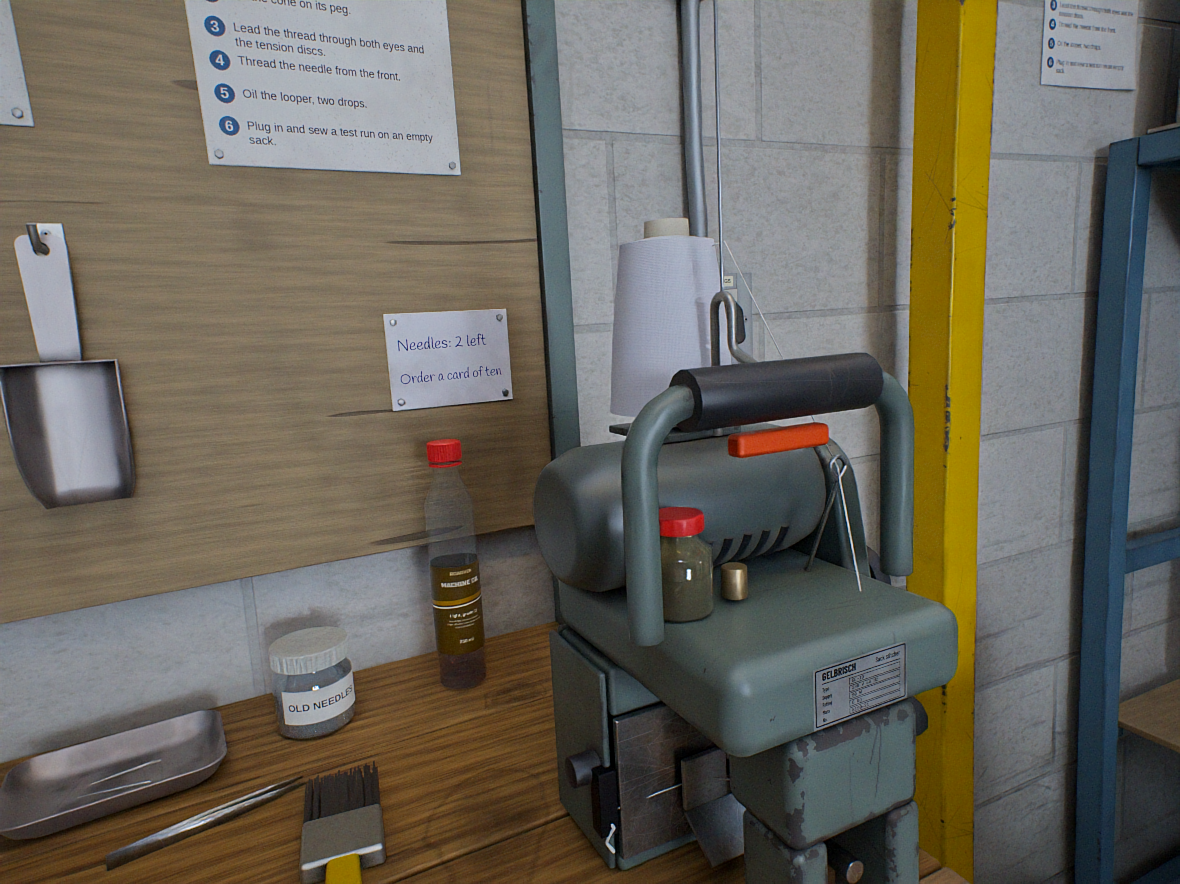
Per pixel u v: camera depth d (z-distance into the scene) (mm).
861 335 1007
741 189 894
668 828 468
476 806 533
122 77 595
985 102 872
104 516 623
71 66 580
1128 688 1396
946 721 975
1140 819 1463
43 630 637
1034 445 1196
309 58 648
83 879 490
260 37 630
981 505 1158
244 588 701
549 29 731
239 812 539
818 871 367
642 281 446
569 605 483
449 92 702
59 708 649
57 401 591
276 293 659
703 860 470
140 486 632
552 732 620
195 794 570
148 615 669
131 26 594
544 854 483
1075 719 1333
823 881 369
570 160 793
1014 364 1152
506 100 730
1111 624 1240
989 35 862
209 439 650
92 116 589
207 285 636
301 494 688
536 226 760
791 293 946
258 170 642
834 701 358
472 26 707
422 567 774
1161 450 1352
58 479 596
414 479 733
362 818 506
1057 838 1349
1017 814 1289
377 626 761
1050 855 1345
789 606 404
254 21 627
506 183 739
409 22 680
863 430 1030
